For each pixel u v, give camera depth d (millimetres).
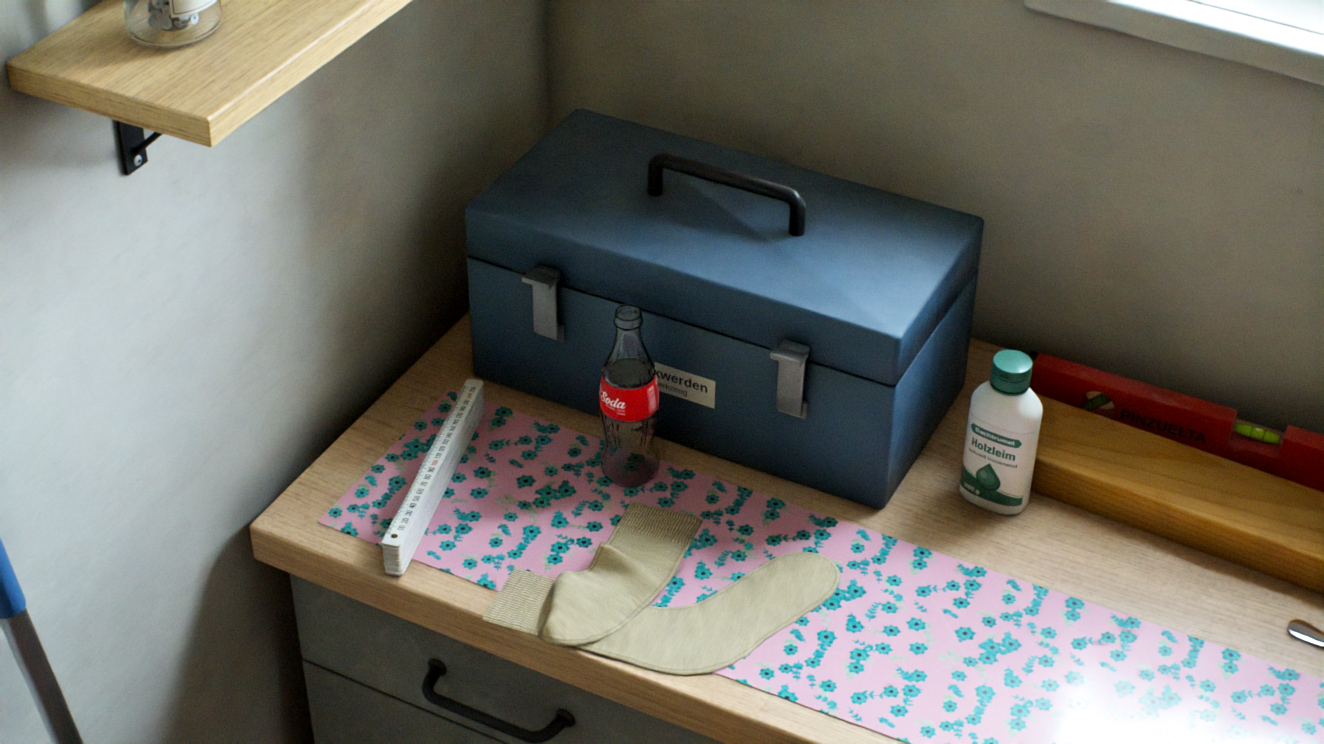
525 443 1818
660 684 1580
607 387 1713
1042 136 1823
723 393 1761
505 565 1686
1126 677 1588
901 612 1647
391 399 1869
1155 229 1819
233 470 1724
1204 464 1748
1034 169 1846
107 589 1597
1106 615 1646
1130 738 1534
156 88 1279
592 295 1772
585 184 1822
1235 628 1635
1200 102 1728
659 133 1898
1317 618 1645
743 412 1762
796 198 1739
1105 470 1740
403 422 1841
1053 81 1787
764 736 1554
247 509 1762
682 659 1598
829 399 1708
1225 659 1604
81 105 1296
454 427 1780
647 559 1689
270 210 1663
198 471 1674
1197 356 1871
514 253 1788
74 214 1428
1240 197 1760
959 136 1865
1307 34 1635
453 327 1962
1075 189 1837
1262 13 1663
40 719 1557
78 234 1439
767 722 1548
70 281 1446
